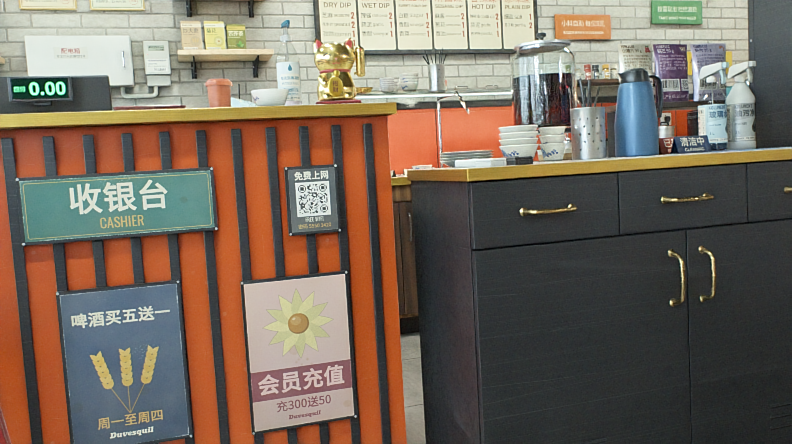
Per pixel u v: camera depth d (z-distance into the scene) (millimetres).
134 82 3772
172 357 1684
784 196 1844
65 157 1611
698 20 4819
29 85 1776
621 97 2047
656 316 1743
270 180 1743
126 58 3651
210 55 3681
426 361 1972
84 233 1610
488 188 1585
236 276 1743
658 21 4722
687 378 1783
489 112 4407
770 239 1838
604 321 1698
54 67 3551
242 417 1768
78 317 1616
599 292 1689
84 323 1621
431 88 3925
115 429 1654
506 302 1615
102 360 1637
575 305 1671
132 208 1638
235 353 1753
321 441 1821
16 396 1608
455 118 4340
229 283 1739
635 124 2015
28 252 1599
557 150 1973
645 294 1730
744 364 1836
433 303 1876
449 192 1698
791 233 1859
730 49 4939
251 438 1777
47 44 3535
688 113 4636
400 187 3613
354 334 1844
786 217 1850
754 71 2293
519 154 1907
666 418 1770
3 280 1587
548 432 1669
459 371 1729
